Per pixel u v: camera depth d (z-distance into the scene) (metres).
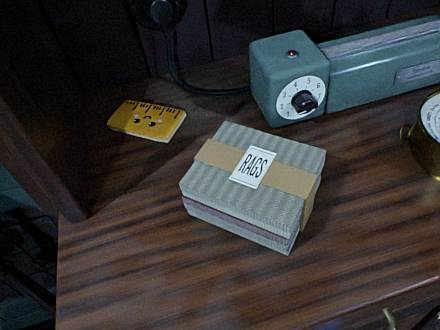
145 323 0.328
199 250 0.372
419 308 0.527
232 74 0.570
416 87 0.496
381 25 0.627
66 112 0.441
